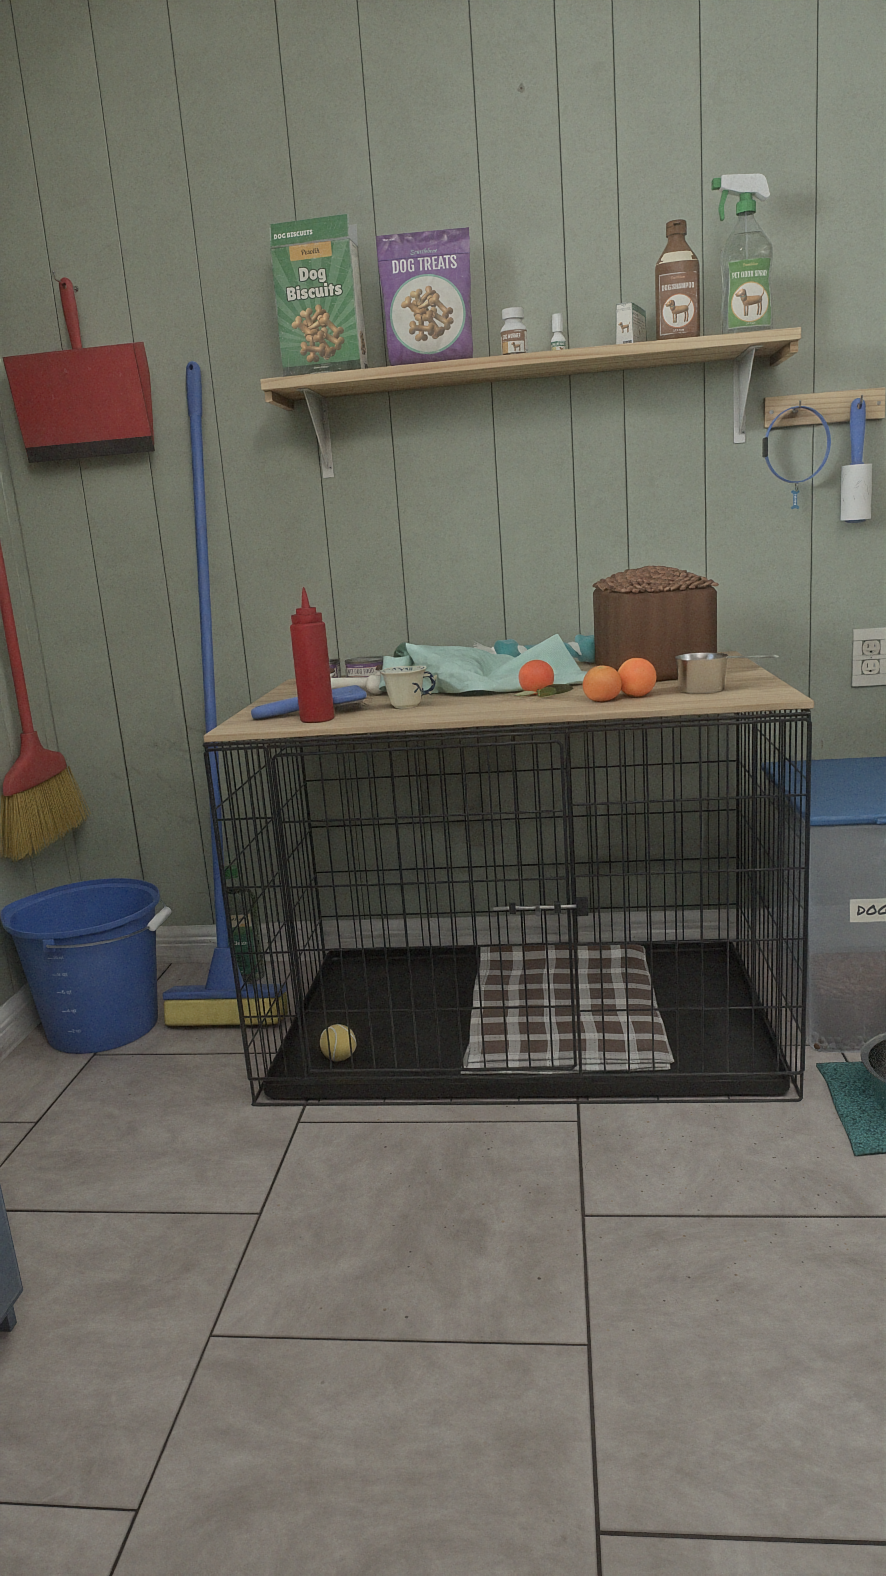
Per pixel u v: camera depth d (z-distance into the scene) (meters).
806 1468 1.010
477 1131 1.621
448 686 1.756
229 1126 1.689
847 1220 1.355
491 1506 0.997
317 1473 1.047
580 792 2.170
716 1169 1.481
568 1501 0.996
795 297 1.880
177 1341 1.237
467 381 1.942
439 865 2.247
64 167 1.958
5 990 2.016
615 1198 1.436
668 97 1.818
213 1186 1.533
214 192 1.941
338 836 2.256
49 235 1.993
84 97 1.922
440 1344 1.203
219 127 1.910
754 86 1.799
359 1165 1.557
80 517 2.133
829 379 1.909
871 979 1.758
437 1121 1.660
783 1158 1.494
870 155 1.807
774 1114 1.603
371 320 1.970
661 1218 1.388
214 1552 0.971
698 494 1.988
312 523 2.084
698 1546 0.942
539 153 1.864
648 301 1.909
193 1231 1.435
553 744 2.149
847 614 2.016
